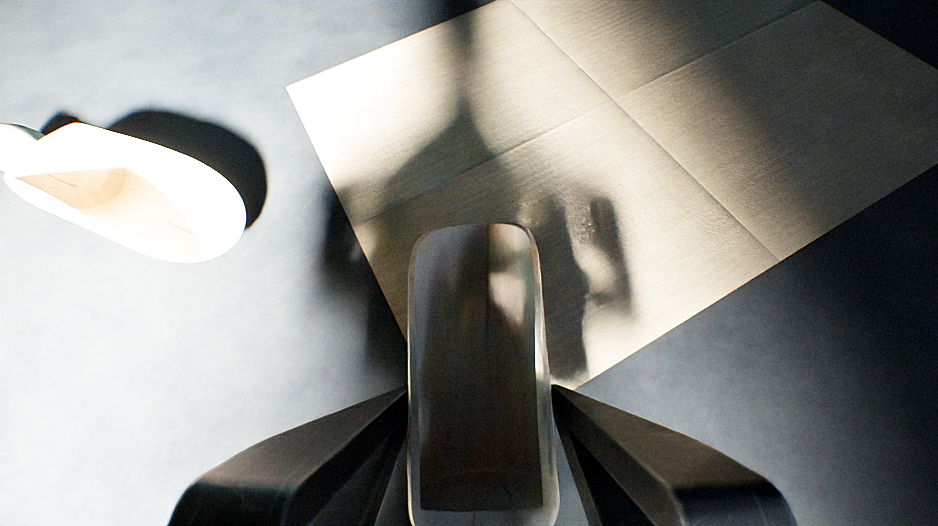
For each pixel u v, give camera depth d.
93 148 0.204
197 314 0.186
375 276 0.188
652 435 0.087
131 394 0.171
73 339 0.184
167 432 0.163
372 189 0.206
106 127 0.246
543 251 0.184
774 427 0.149
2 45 0.293
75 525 0.150
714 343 0.164
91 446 0.163
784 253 0.176
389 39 0.266
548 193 0.198
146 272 0.198
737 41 0.237
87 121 0.250
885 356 0.158
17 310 0.193
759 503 0.062
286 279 0.191
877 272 0.173
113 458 0.160
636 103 0.221
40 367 0.179
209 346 0.178
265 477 0.067
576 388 0.160
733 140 0.205
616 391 0.159
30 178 0.186
